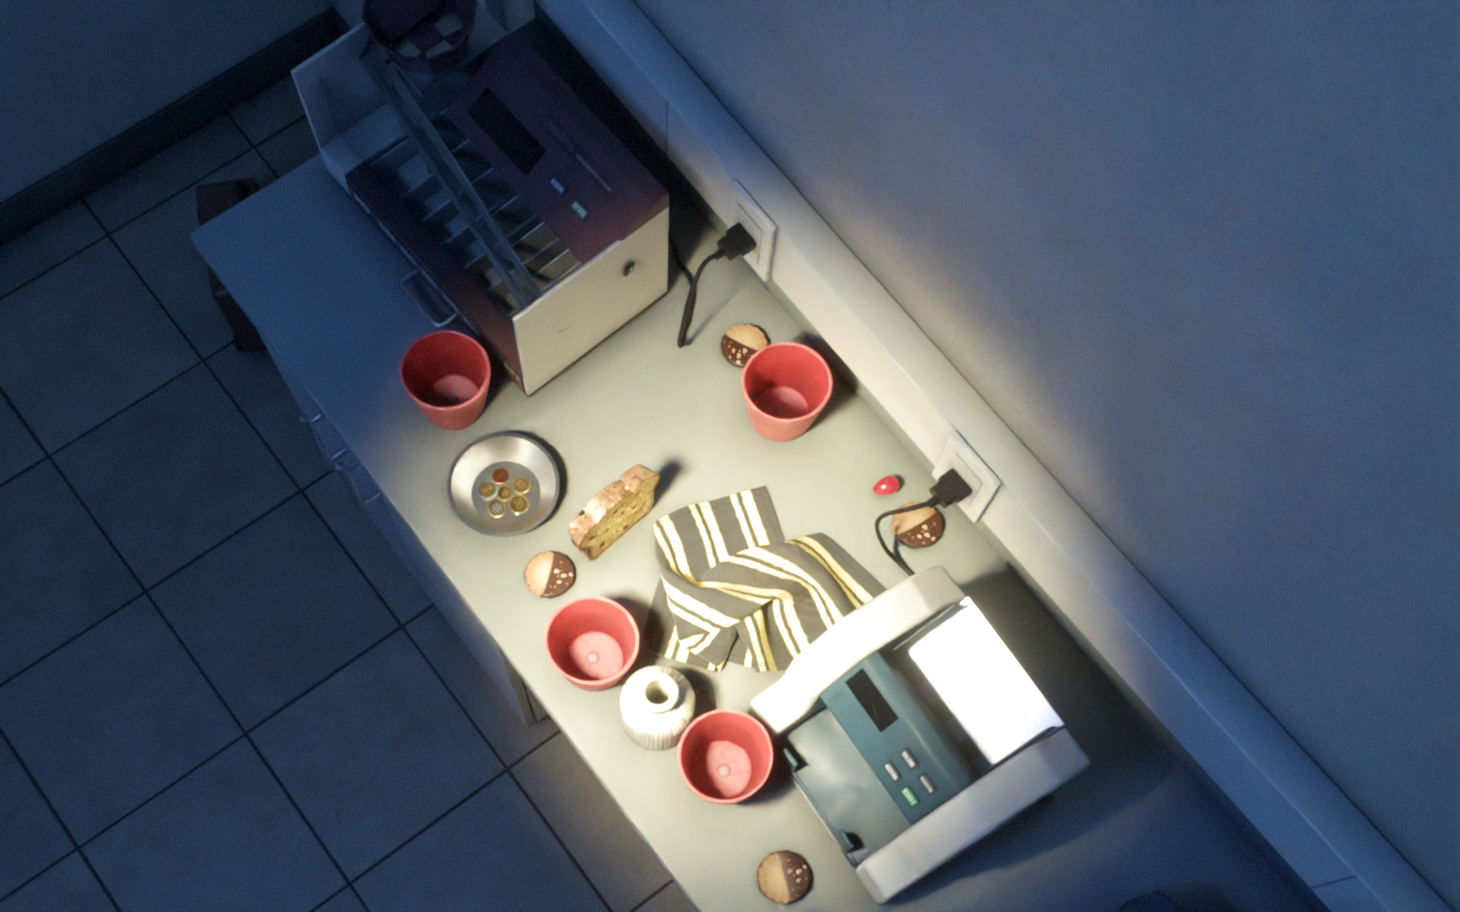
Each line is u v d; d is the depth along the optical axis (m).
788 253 1.749
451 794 2.685
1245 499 1.366
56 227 3.012
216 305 2.964
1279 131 1.062
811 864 1.752
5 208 2.927
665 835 1.762
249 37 2.971
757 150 1.761
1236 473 1.353
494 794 2.685
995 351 1.584
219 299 2.714
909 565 1.857
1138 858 1.753
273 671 2.751
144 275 2.982
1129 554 1.610
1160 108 1.148
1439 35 0.913
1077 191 1.296
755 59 1.646
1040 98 1.263
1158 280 1.277
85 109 2.861
